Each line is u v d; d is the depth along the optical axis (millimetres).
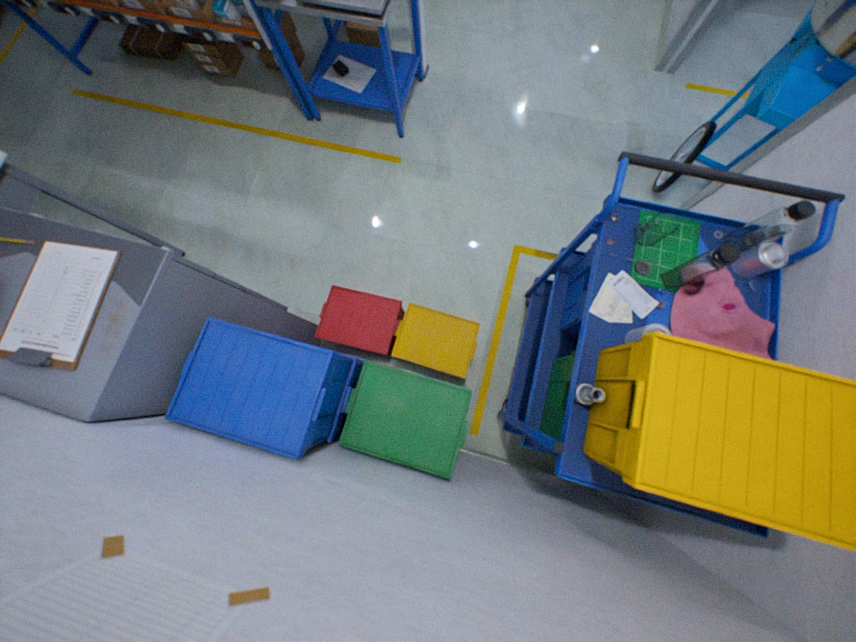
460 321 1521
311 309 1801
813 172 847
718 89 2007
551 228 1848
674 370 569
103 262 755
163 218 1967
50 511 409
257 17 1482
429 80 2112
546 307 1545
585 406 776
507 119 2022
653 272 839
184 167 2041
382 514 652
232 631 317
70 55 2111
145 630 293
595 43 2123
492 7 2226
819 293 757
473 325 1514
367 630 362
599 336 811
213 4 1526
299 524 534
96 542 380
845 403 546
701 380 563
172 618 312
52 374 705
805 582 645
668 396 560
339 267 1849
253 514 526
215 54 2033
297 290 1829
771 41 2070
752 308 811
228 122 2103
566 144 1965
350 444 990
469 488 980
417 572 493
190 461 651
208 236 1927
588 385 760
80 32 2333
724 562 815
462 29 2194
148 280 745
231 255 1893
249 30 1588
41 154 2109
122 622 295
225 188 1995
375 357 1727
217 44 1996
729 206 1114
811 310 765
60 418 682
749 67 2033
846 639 568
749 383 559
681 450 540
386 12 1363
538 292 1563
